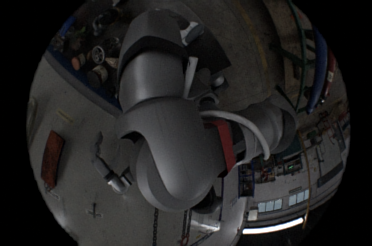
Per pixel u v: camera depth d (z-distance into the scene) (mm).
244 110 86
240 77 1030
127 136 64
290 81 622
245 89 1173
